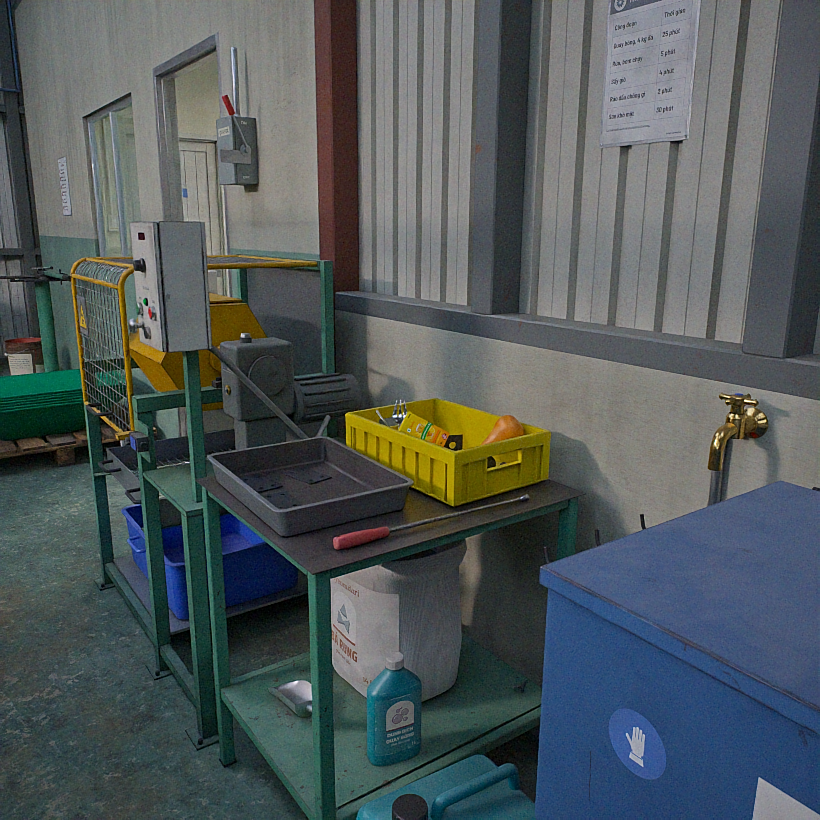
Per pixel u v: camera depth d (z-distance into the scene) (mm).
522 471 1578
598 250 1647
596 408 1585
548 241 1766
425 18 2026
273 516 1329
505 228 1794
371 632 1610
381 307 2224
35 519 3283
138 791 1708
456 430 1839
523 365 1752
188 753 1833
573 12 1613
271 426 2022
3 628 2393
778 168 1197
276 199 2703
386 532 1320
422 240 2176
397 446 1598
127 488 2392
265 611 2514
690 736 714
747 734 662
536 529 1794
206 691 1850
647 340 1453
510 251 1819
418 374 2113
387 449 1631
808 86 1142
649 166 1512
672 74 1437
